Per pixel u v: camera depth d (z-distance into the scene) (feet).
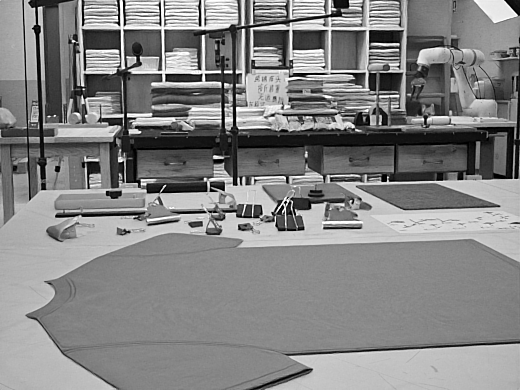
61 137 12.590
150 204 4.946
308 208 5.318
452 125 14.024
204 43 21.103
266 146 14.261
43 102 35.465
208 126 14.009
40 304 3.105
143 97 22.149
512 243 4.211
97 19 20.836
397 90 22.576
